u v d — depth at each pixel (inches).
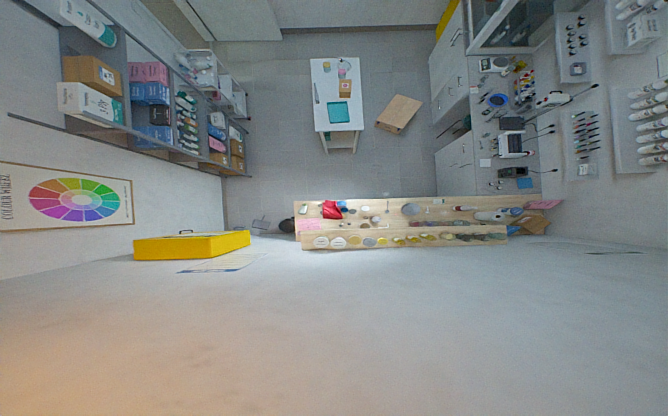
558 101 57.26
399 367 13.54
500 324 18.18
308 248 55.78
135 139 57.44
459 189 85.95
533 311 20.27
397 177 109.33
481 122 73.89
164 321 20.39
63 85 38.62
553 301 22.27
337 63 75.47
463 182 82.80
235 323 19.63
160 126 57.44
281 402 11.28
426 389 11.83
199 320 20.39
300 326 18.78
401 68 109.33
